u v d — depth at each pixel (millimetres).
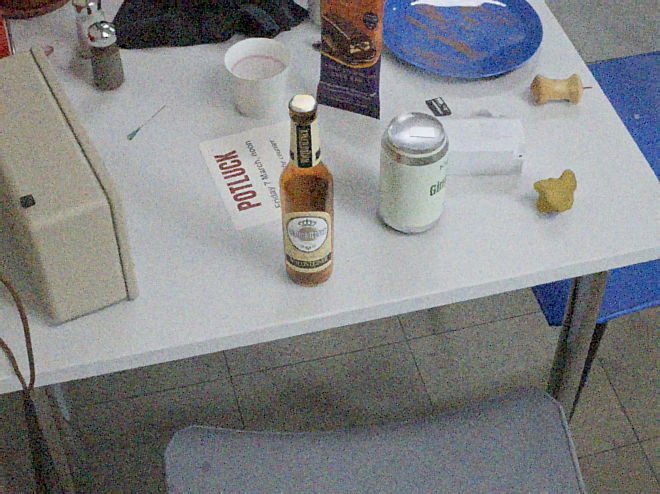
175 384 2019
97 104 1381
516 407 1424
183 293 1192
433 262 1215
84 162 1104
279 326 1167
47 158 1107
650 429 1943
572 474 1346
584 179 1292
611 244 1229
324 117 1361
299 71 1415
